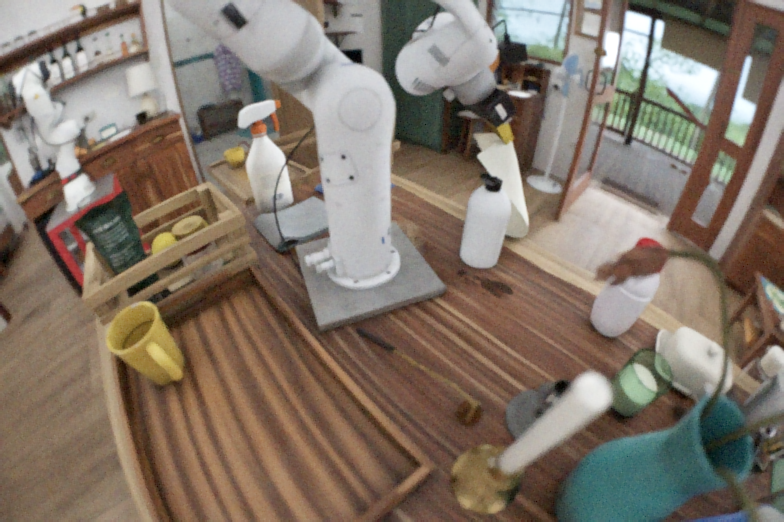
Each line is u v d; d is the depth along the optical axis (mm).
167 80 1620
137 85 1325
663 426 284
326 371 380
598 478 181
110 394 334
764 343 701
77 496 635
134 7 1059
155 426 304
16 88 476
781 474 146
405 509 261
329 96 291
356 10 2293
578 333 418
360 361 400
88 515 595
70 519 547
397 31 2453
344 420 331
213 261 495
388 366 394
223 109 4073
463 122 2984
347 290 476
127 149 1380
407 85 368
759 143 1008
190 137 1987
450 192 2322
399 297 463
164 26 1357
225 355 394
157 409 322
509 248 577
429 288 476
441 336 428
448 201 715
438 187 2387
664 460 129
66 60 915
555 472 274
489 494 257
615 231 1947
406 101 2880
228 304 467
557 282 503
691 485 100
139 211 1628
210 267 493
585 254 1741
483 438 315
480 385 368
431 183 2441
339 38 2375
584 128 1541
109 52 1126
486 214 458
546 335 420
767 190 996
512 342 415
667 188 2697
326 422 328
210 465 278
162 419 313
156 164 1576
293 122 2297
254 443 304
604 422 309
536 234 1899
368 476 282
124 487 740
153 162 1549
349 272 476
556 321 438
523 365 385
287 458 294
